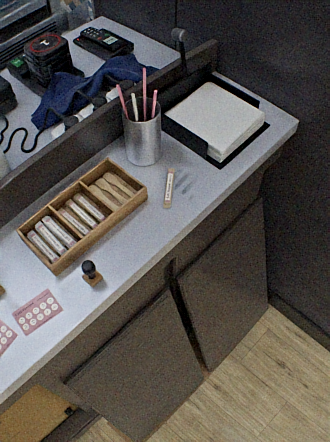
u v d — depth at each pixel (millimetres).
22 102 1008
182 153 902
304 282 1421
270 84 957
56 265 723
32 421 1114
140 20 1132
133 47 1099
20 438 1131
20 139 936
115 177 855
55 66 959
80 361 946
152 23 1105
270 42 866
